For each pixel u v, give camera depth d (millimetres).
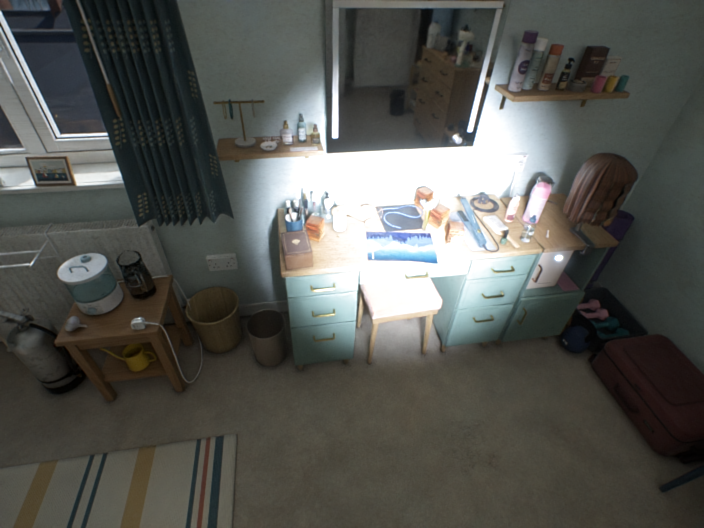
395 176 1876
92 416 1835
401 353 2153
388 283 1934
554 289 1959
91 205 1716
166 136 1373
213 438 1766
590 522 1554
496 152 1880
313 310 1696
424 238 1713
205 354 2116
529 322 2036
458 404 1929
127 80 1280
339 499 1594
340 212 1690
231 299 2138
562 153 1948
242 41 1398
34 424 1799
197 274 2073
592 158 1574
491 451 1757
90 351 2112
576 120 1837
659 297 2095
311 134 1668
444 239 1712
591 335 2053
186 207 1554
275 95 1539
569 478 1678
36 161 1560
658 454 1766
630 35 1615
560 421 1874
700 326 1895
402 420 1858
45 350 1736
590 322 2060
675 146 1938
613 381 1964
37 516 1519
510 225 1807
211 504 1565
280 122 1612
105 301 1637
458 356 2148
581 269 1945
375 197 1937
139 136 1367
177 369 1867
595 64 1592
